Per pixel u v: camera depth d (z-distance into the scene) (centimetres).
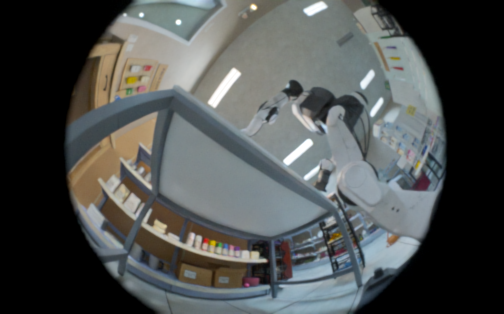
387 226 6.8
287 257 149.1
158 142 32.3
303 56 206.3
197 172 45.6
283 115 296.9
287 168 44.6
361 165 19.8
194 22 112.3
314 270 121.8
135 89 67.3
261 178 46.8
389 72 54.6
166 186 53.8
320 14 110.2
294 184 42.8
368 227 143.6
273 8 121.7
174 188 53.9
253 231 86.7
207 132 30.9
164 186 54.0
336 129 36.3
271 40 187.9
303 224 82.6
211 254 63.1
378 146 241.0
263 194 53.0
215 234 109.3
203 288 28.0
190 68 155.4
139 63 47.3
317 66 216.8
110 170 47.0
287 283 42.5
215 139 32.1
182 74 148.2
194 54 129.5
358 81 215.5
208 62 193.4
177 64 114.3
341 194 23.1
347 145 31.2
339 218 59.4
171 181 50.5
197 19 108.3
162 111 26.4
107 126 6.2
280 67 228.5
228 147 33.6
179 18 90.6
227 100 274.8
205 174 46.0
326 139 334.0
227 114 295.1
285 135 328.7
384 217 8.6
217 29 110.1
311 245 234.4
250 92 265.0
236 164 42.8
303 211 66.2
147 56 51.5
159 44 53.0
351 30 111.5
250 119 303.7
